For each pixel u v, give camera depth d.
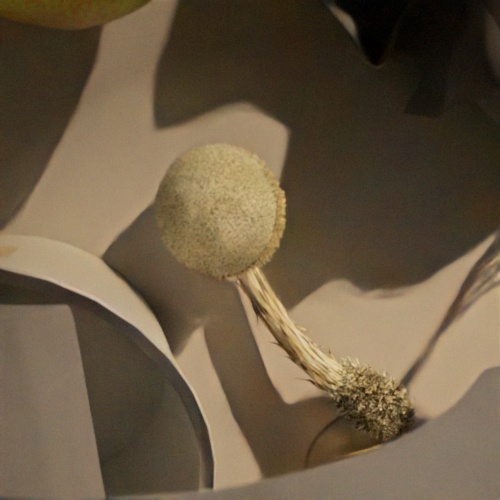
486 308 0.305
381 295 0.291
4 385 0.093
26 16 0.183
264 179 0.230
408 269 0.288
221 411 0.304
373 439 0.328
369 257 0.282
